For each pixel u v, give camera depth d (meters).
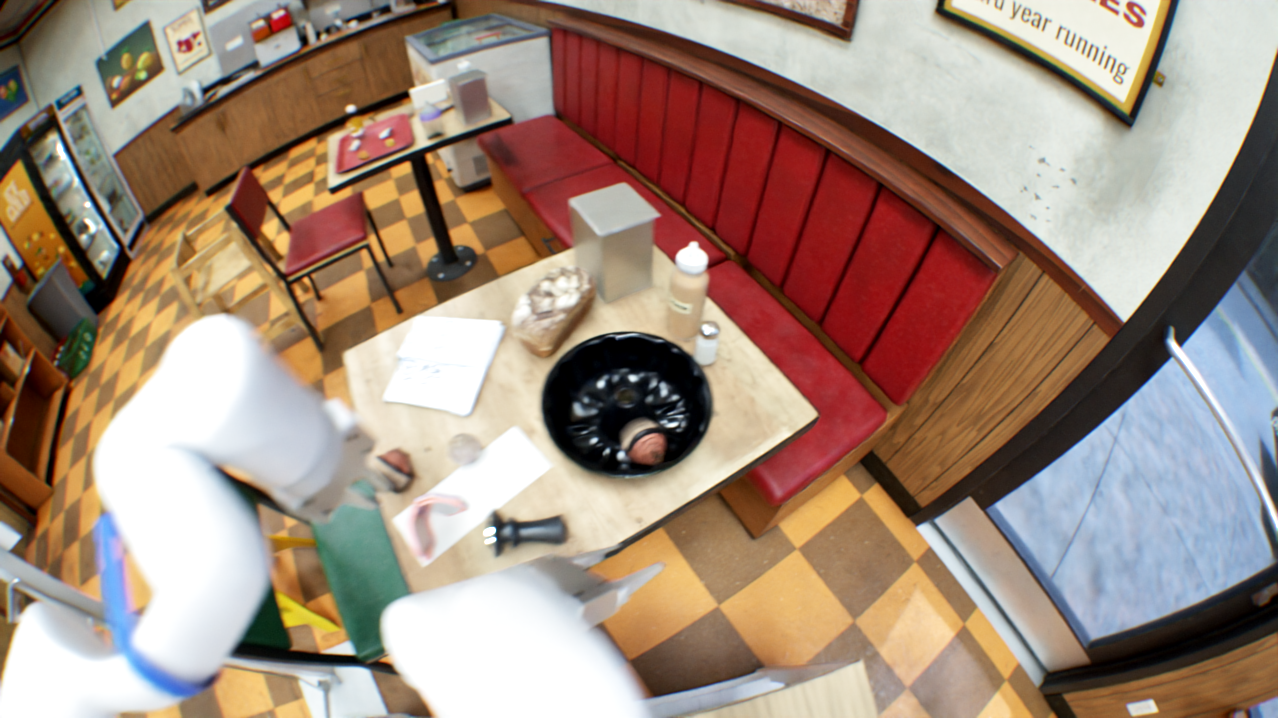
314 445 0.240
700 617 1.215
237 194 1.128
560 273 0.788
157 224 2.701
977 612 1.164
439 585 0.568
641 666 1.127
